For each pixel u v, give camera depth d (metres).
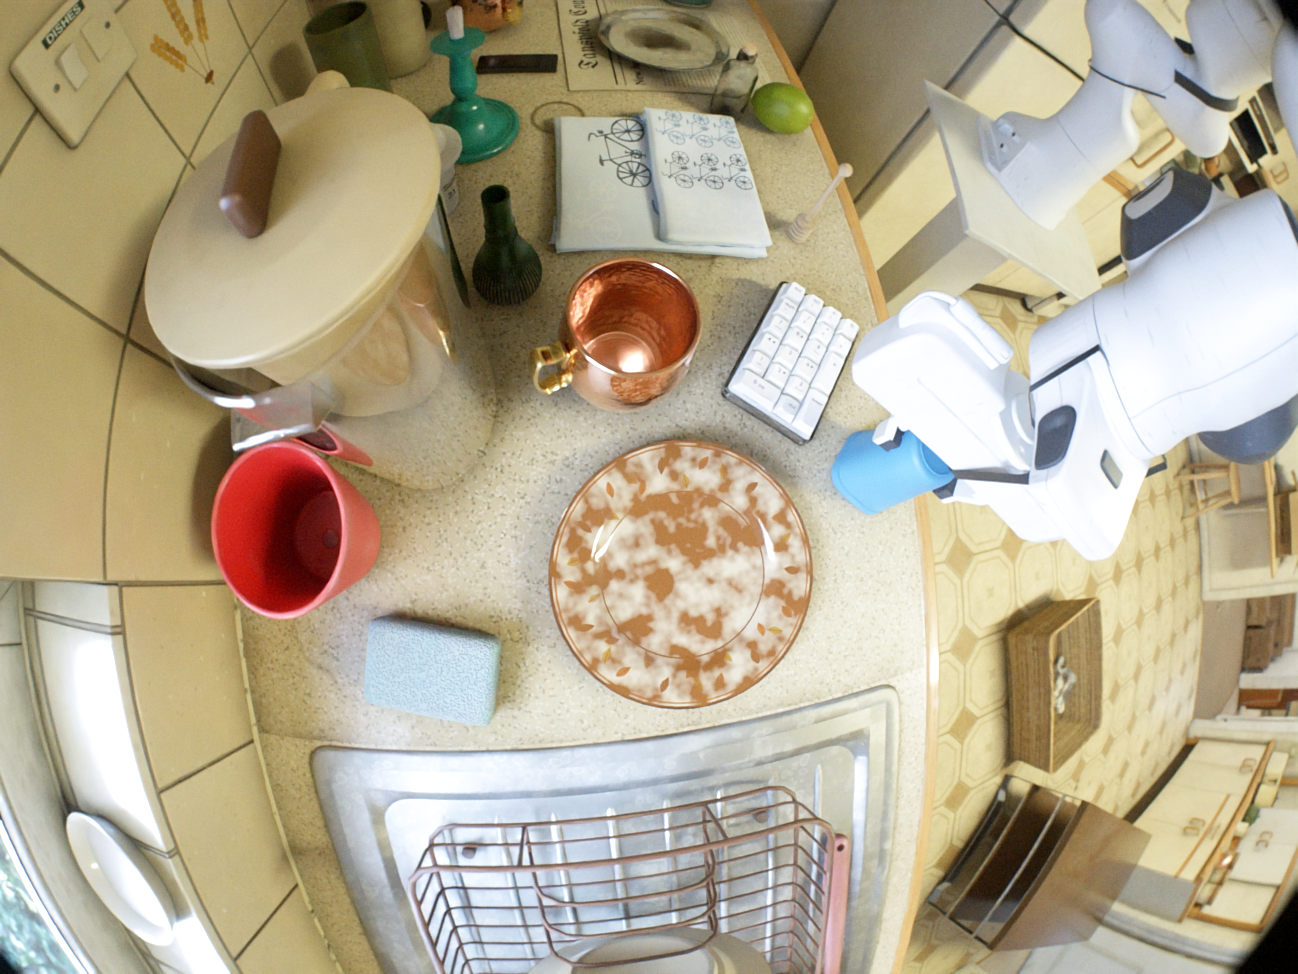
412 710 0.297
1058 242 0.503
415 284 0.176
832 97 1.042
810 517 0.392
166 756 0.182
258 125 0.109
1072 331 0.165
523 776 0.323
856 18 0.826
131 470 0.207
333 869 0.280
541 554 0.360
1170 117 0.218
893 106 0.828
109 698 0.158
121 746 0.152
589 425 0.383
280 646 0.317
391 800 0.307
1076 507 0.151
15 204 0.077
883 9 0.723
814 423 0.378
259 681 0.308
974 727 1.293
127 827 0.137
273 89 0.314
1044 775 1.288
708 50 0.491
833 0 0.891
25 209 0.086
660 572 0.361
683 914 0.315
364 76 0.317
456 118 0.389
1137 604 1.511
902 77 0.764
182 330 0.119
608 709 0.344
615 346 0.396
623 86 0.460
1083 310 0.160
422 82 0.435
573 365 0.315
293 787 0.293
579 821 0.312
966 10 0.509
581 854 0.320
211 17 0.178
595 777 0.330
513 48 0.460
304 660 0.318
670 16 0.494
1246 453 0.118
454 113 0.385
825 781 0.354
